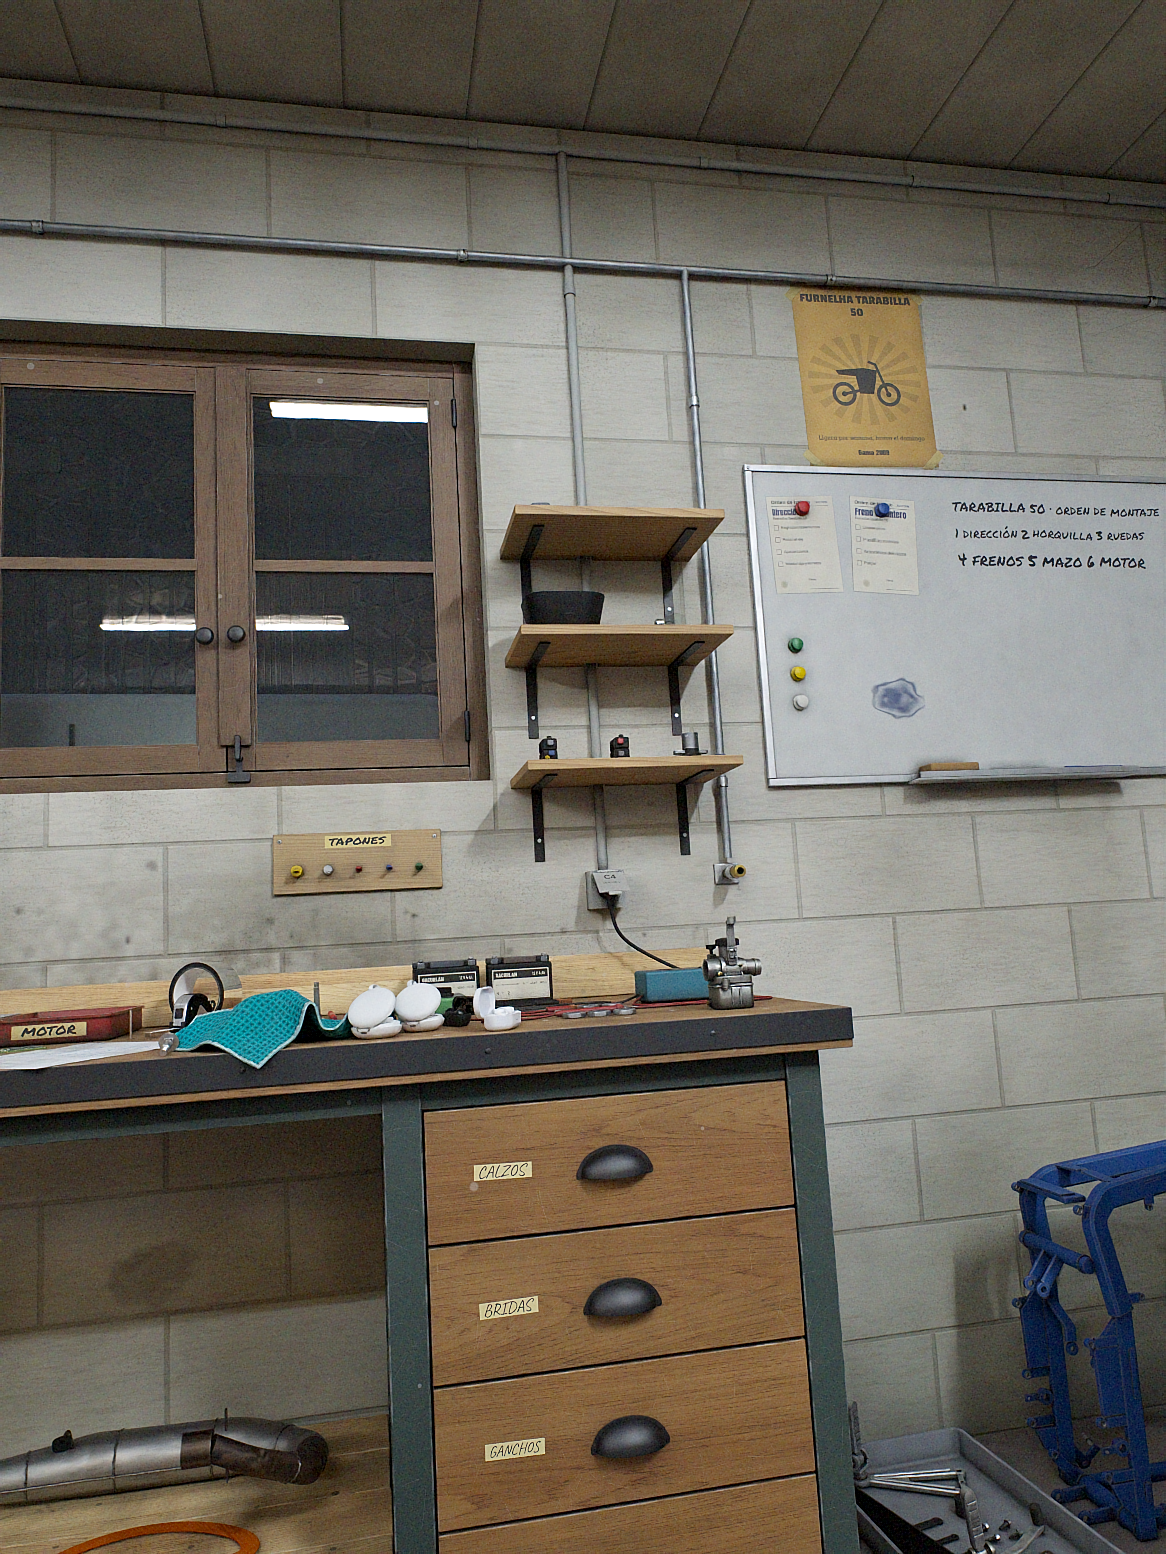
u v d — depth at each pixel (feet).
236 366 7.260
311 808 6.709
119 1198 6.191
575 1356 4.637
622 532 6.810
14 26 6.617
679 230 7.786
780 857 7.251
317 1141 6.438
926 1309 7.000
